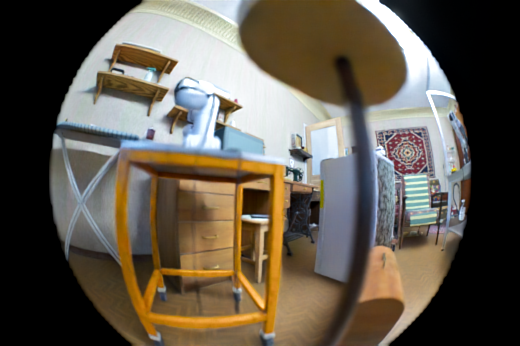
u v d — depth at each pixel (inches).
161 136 46.28
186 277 27.34
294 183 65.01
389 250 23.55
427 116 89.11
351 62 7.19
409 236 57.86
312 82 10.13
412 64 48.15
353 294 5.29
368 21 3.43
